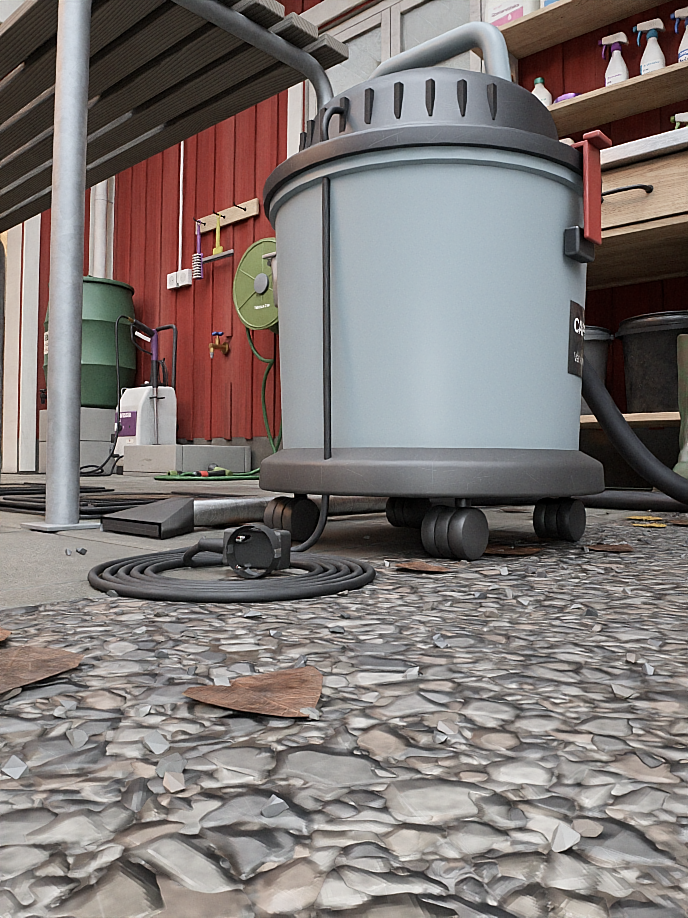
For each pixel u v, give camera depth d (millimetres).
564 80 2487
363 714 226
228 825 155
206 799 167
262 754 194
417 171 582
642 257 2015
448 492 562
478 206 582
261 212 3551
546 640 322
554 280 615
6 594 420
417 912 125
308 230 634
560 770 184
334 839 150
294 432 665
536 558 599
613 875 136
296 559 537
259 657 291
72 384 827
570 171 616
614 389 2358
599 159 627
